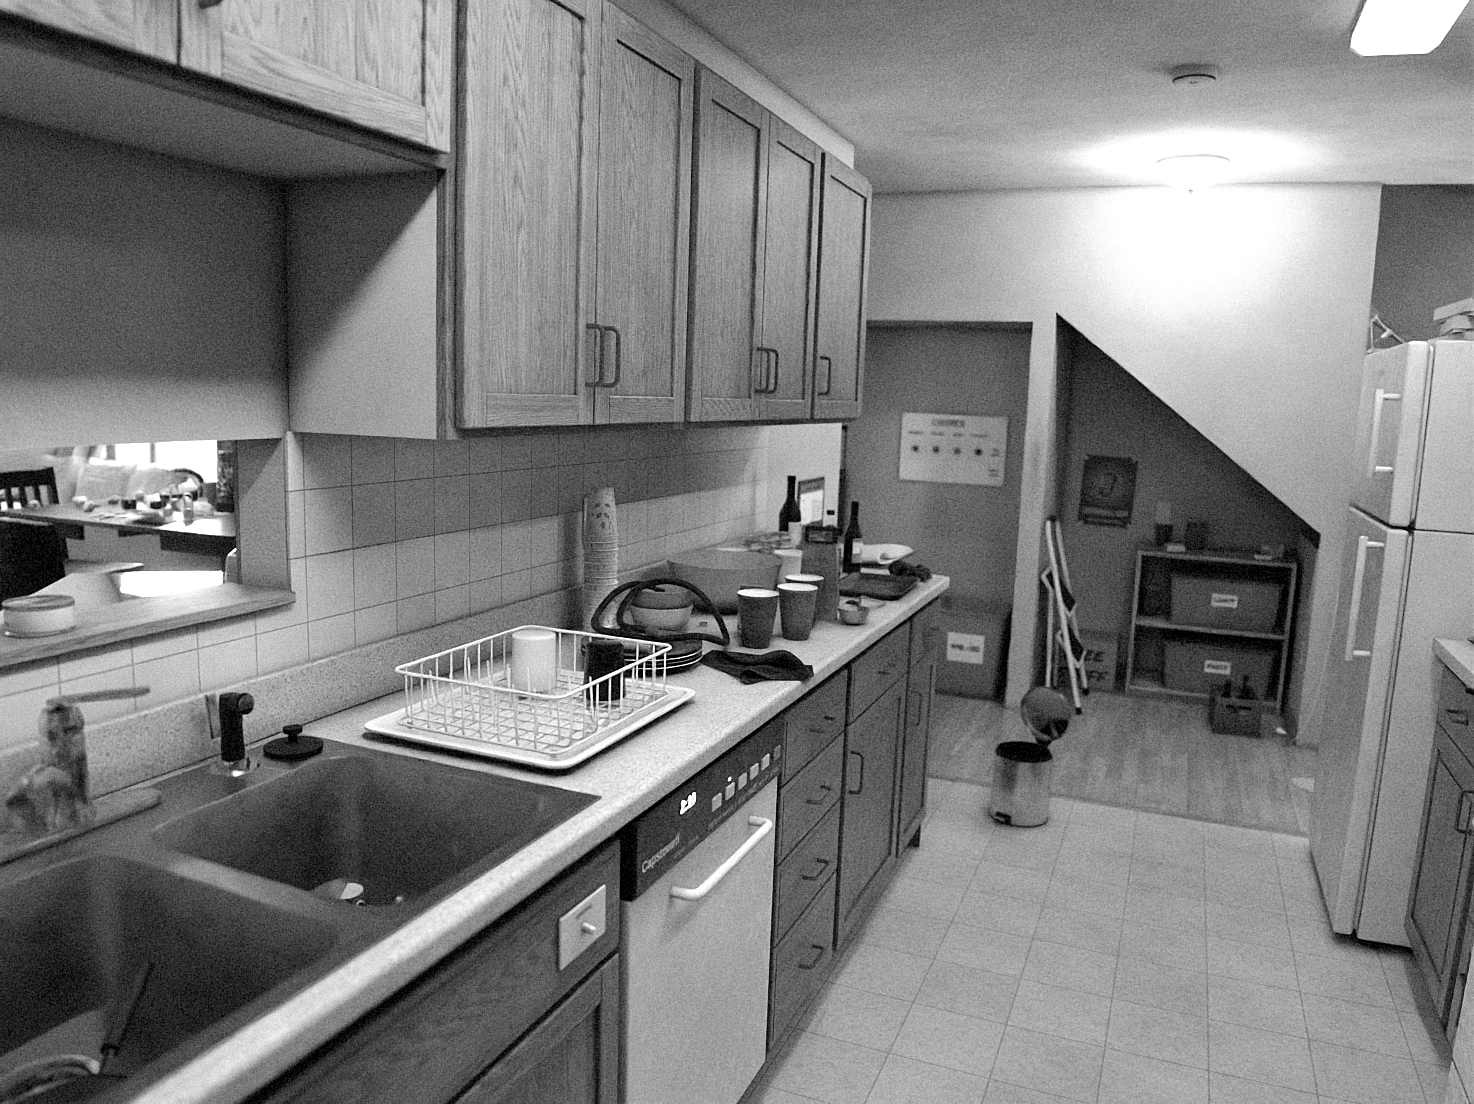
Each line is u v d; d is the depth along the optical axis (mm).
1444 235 4937
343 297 1576
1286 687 5246
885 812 2971
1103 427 5671
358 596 1822
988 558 5603
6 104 1133
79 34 947
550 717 1741
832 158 2919
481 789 1490
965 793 4020
